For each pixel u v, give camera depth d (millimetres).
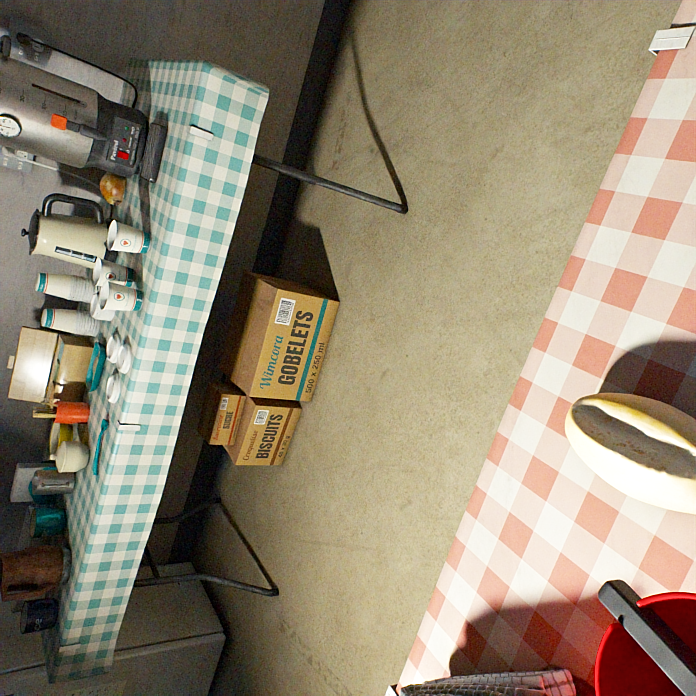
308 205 2499
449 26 1926
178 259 1601
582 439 511
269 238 2601
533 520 596
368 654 1892
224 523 2770
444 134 1885
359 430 2053
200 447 2820
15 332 2242
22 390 2057
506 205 1652
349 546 2025
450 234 1810
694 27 530
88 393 1994
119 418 1702
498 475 634
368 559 1941
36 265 2195
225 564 2713
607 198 573
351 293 2183
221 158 1561
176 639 2476
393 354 1955
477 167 1755
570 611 556
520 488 611
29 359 2034
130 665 2346
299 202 2561
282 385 2219
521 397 622
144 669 2388
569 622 556
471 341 1692
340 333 2210
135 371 1658
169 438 1785
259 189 2503
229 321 2654
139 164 1822
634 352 534
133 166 1757
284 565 2329
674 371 506
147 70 1851
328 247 2341
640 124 557
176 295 1634
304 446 2316
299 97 2450
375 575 1906
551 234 1525
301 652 2175
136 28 2088
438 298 1818
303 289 2279
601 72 1472
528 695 521
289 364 2205
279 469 2443
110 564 1845
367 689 1878
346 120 2339
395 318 1968
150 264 1643
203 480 2893
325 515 2154
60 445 1873
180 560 3001
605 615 531
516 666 595
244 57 2291
